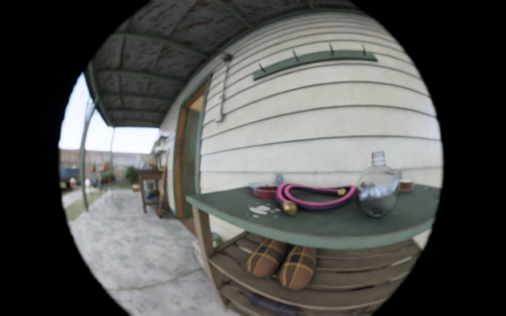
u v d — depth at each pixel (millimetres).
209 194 341
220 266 245
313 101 429
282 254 268
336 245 82
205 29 593
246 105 687
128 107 1522
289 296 123
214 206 226
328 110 396
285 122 525
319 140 431
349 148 345
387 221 58
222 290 265
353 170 327
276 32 522
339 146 374
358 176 319
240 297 233
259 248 296
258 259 247
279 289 153
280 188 281
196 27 510
